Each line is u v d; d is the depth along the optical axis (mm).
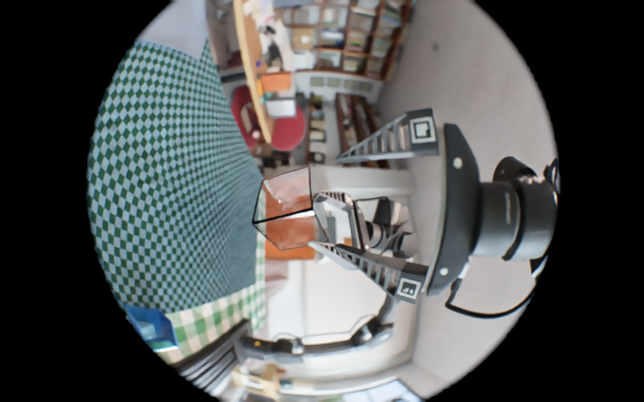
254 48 404
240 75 690
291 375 681
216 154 309
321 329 1089
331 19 1156
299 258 1064
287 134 1213
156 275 88
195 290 172
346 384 551
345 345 241
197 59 141
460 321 500
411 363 648
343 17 1251
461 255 62
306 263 1431
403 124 110
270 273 1192
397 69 1798
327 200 264
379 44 1456
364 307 1230
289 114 776
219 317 211
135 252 60
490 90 433
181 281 142
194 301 154
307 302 1236
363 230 267
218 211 323
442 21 470
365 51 1783
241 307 341
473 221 59
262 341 235
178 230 172
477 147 754
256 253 578
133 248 58
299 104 2305
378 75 2028
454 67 733
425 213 1512
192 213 220
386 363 786
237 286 357
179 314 95
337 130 2434
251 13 244
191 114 191
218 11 343
